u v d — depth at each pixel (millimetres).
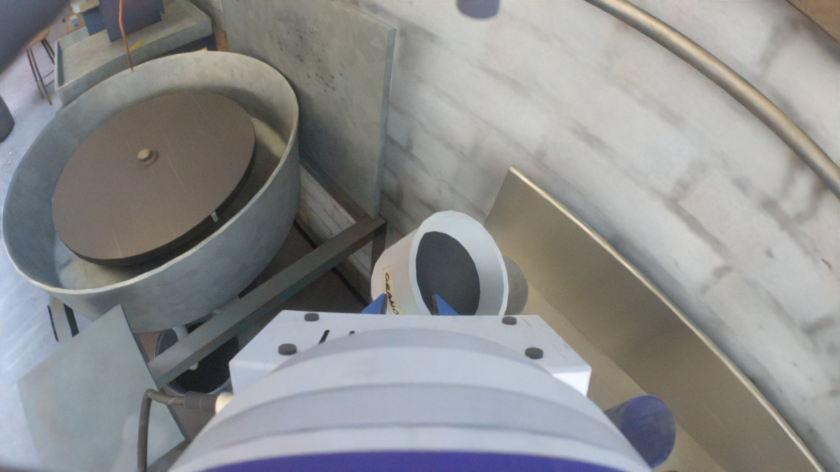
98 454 292
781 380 320
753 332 339
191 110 752
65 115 639
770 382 339
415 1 488
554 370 100
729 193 305
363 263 1225
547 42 388
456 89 534
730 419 348
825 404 266
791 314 288
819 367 270
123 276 626
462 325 138
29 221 538
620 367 478
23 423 857
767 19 193
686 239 372
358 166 729
